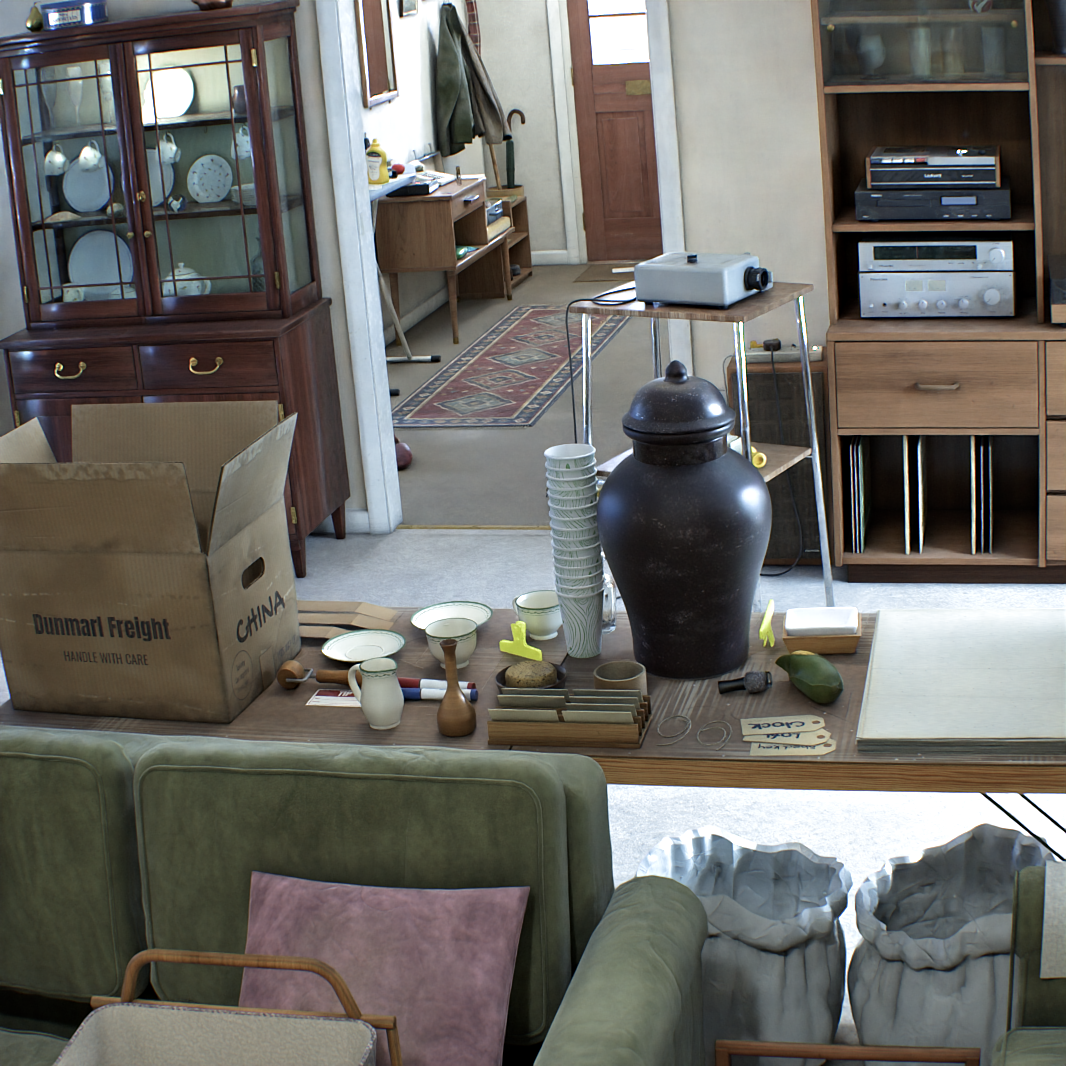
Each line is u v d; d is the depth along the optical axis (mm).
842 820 3941
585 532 2919
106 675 2884
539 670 2862
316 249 5803
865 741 2566
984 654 2800
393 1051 2088
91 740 2567
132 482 2743
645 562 2781
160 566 2791
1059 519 5016
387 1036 2084
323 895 2369
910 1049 2446
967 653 2810
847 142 5282
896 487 5575
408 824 2394
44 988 2601
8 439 3026
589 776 2473
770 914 3236
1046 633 2853
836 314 5121
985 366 4937
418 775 2404
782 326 5533
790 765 2574
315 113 5691
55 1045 2536
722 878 3225
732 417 2794
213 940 2491
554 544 2949
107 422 3119
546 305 9313
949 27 5094
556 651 3029
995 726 2555
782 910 3210
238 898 2470
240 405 3043
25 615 2891
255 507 2915
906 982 2872
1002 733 2531
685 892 2521
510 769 2381
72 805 2533
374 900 2348
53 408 5748
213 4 5418
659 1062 2230
